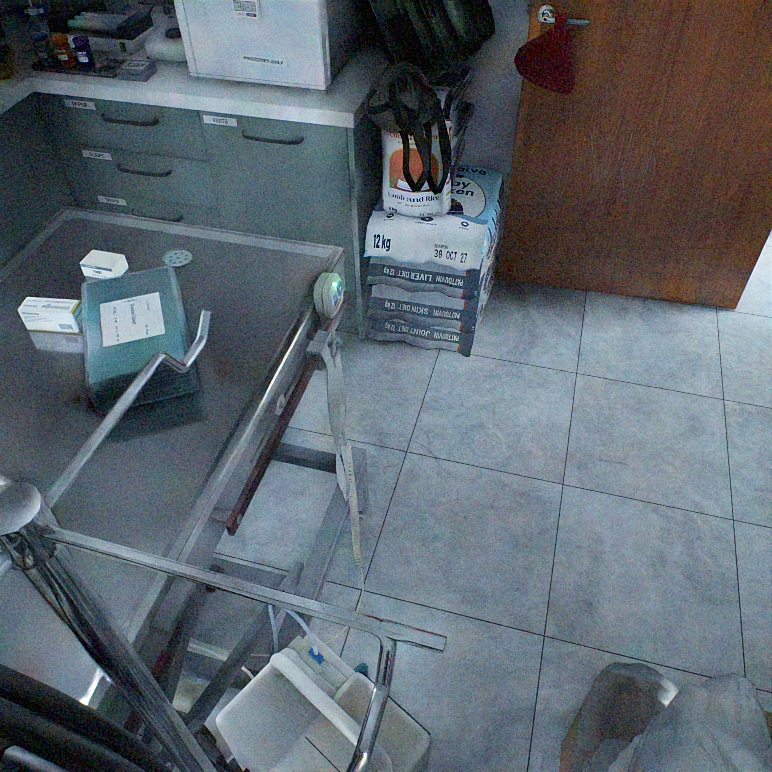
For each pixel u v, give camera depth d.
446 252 2.224
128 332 1.095
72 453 1.019
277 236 2.368
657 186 2.406
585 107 2.267
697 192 2.390
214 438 1.035
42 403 1.090
